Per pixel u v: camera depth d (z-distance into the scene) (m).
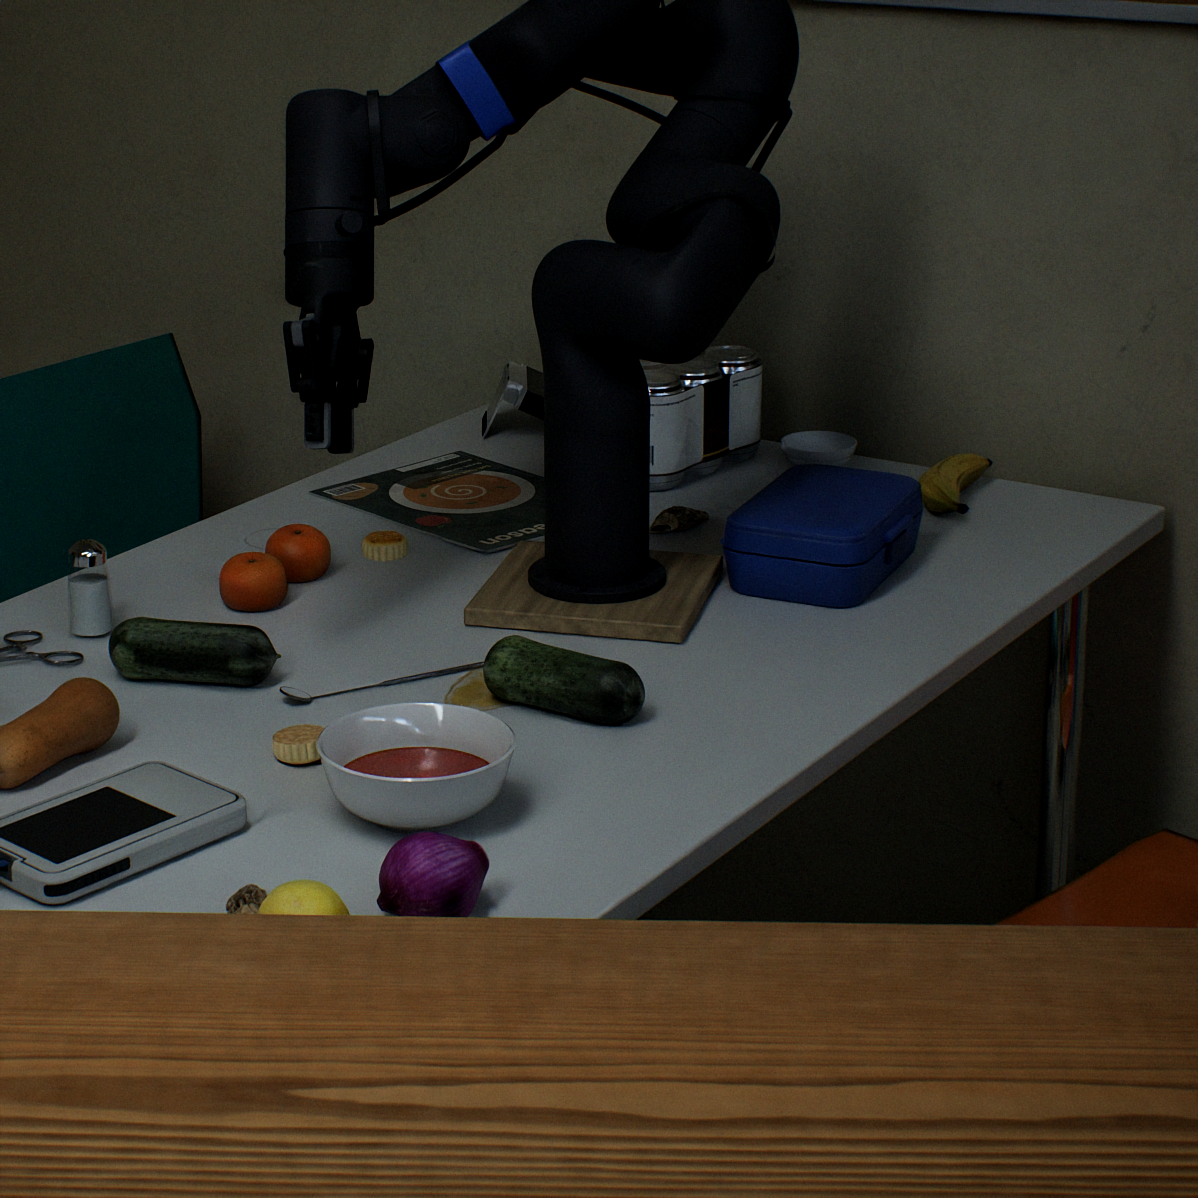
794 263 2.866
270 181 3.259
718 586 2.457
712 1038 1.140
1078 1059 1.118
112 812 1.932
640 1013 1.162
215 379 3.391
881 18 2.737
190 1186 1.035
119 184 3.405
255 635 2.213
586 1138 1.064
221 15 3.240
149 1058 1.131
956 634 2.325
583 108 2.972
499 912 1.823
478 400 3.157
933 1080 1.103
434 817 1.911
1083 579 2.499
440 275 3.144
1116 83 2.609
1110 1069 1.110
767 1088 1.099
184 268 3.376
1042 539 2.571
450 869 1.785
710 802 1.993
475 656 2.294
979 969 1.196
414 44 3.084
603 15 2.345
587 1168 1.043
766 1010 1.163
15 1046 1.143
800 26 2.792
